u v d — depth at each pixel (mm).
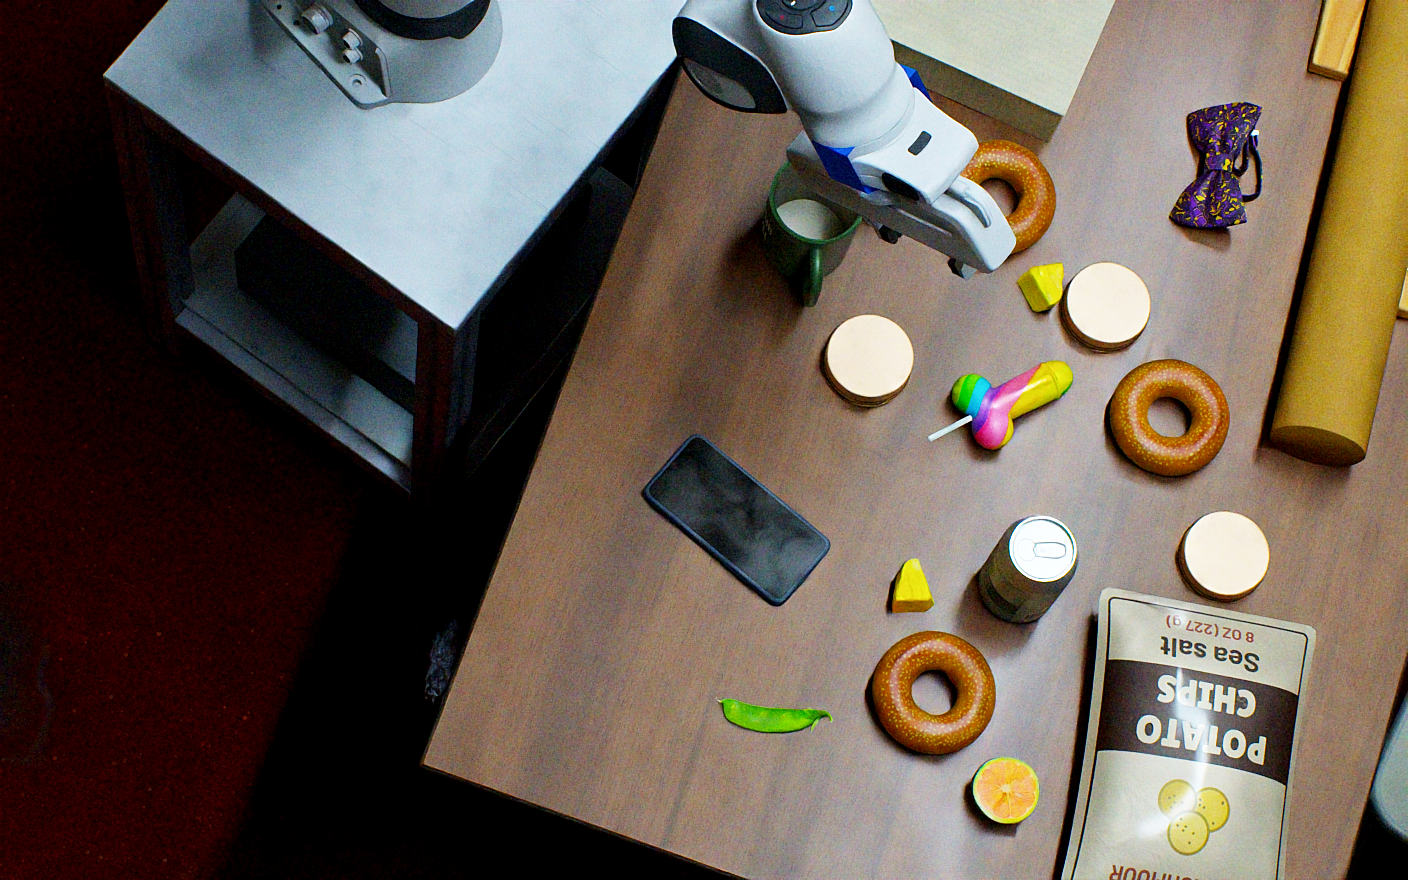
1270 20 2981
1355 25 2967
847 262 2870
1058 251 2892
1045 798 2743
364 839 3422
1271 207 2925
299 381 3408
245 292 3427
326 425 3408
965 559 2799
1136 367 2844
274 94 2900
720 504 2782
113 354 3554
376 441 3397
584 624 2750
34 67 3645
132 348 3558
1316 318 2820
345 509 3527
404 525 3528
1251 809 2686
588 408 2807
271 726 3448
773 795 2721
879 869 2711
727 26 2461
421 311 2865
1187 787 2683
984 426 2802
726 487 2787
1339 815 2762
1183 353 2875
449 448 3185
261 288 3378
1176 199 2918
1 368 3537
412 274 2862
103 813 3403
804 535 2781
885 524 2801
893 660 2730
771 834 2711
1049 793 2744
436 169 2894
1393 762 3089
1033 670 2775
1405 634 2817
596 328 2829
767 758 2730
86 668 3447
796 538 2780
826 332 2848
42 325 3556
